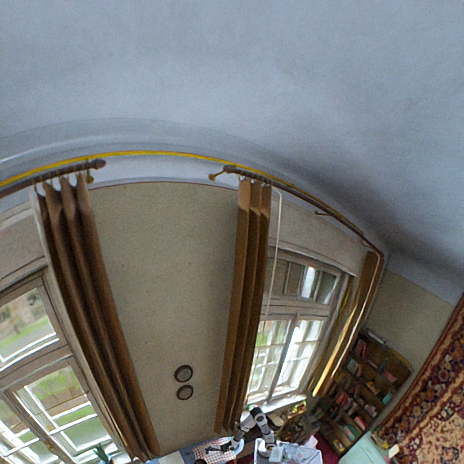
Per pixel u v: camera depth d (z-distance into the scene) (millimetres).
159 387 1381
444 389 743
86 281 482
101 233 472
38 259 392
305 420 2783
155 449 1553
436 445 987
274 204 411
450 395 681
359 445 2039
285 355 1600
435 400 902
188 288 863
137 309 869
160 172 272
